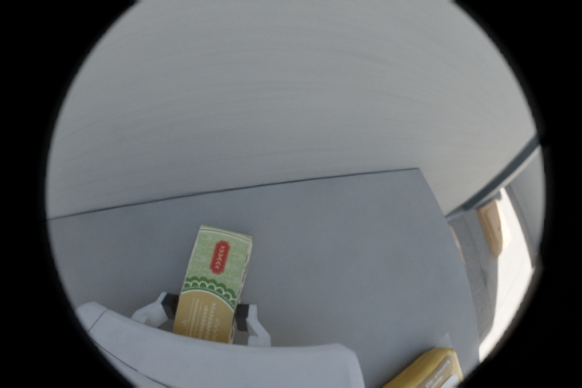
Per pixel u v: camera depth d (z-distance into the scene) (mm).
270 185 221
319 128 168
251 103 129
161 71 83
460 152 280
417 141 219
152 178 160
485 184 680
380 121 175
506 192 1943
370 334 149
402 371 118
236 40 85
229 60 95
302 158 200
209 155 161
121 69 67
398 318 159
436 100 157
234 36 82
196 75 96
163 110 108
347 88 135
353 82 130
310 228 201
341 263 186
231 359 74
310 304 161
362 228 210
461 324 152
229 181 201
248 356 78
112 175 134
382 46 103
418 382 90
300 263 180
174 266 156
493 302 958
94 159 108
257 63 103
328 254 189
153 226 171
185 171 168
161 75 86
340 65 116
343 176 244
